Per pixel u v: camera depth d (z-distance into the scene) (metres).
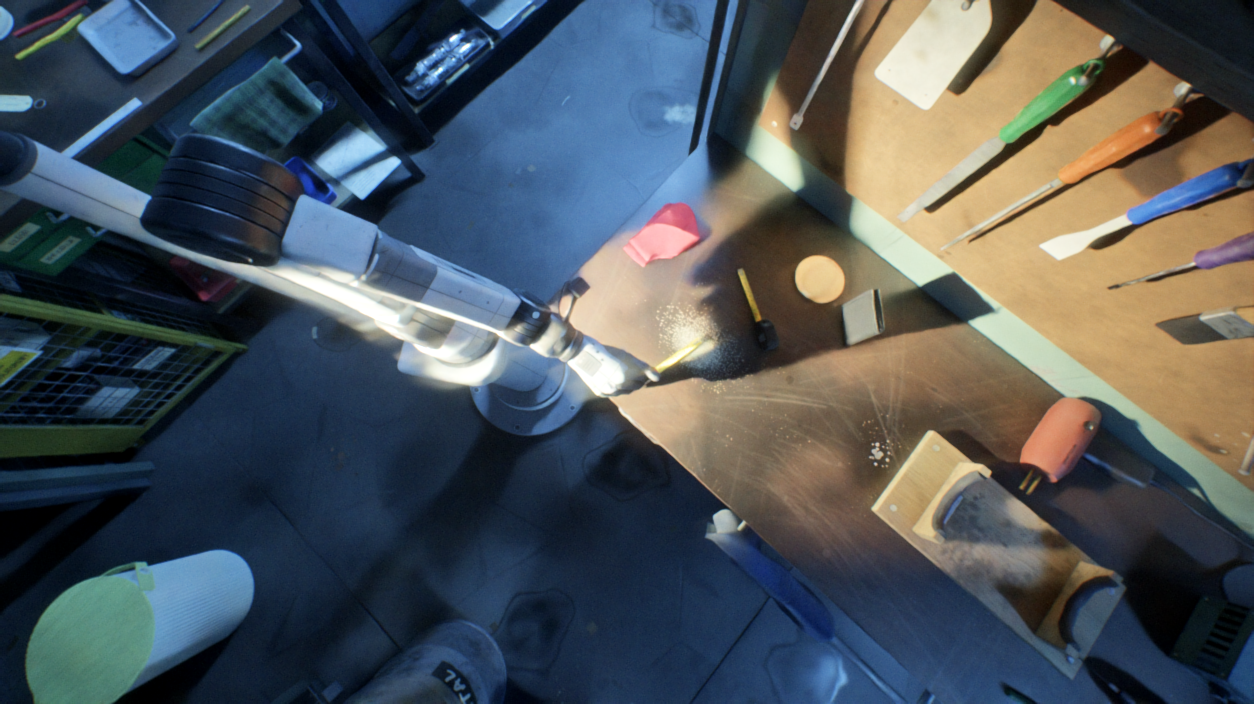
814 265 0.928
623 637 1.562
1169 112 0.417
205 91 1.589
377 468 1.690
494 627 1.567
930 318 0.913
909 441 0.858
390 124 2.024
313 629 1.569
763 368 0.890
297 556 1.622
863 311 0.823
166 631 1.287
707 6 2.168
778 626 1.569
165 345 1.617
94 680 1.221
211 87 1.594
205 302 1.630
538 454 1.701
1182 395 0.680
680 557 1.619
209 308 1.607
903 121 0.659
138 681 1.249
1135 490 0.838
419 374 0.983
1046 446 0.799
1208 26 0.300
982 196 0.661
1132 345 0.675
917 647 0.780
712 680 1.532
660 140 2.003
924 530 0.778
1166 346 0.639
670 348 0.900
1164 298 0.591
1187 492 0.837
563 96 2.056
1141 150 0.490
